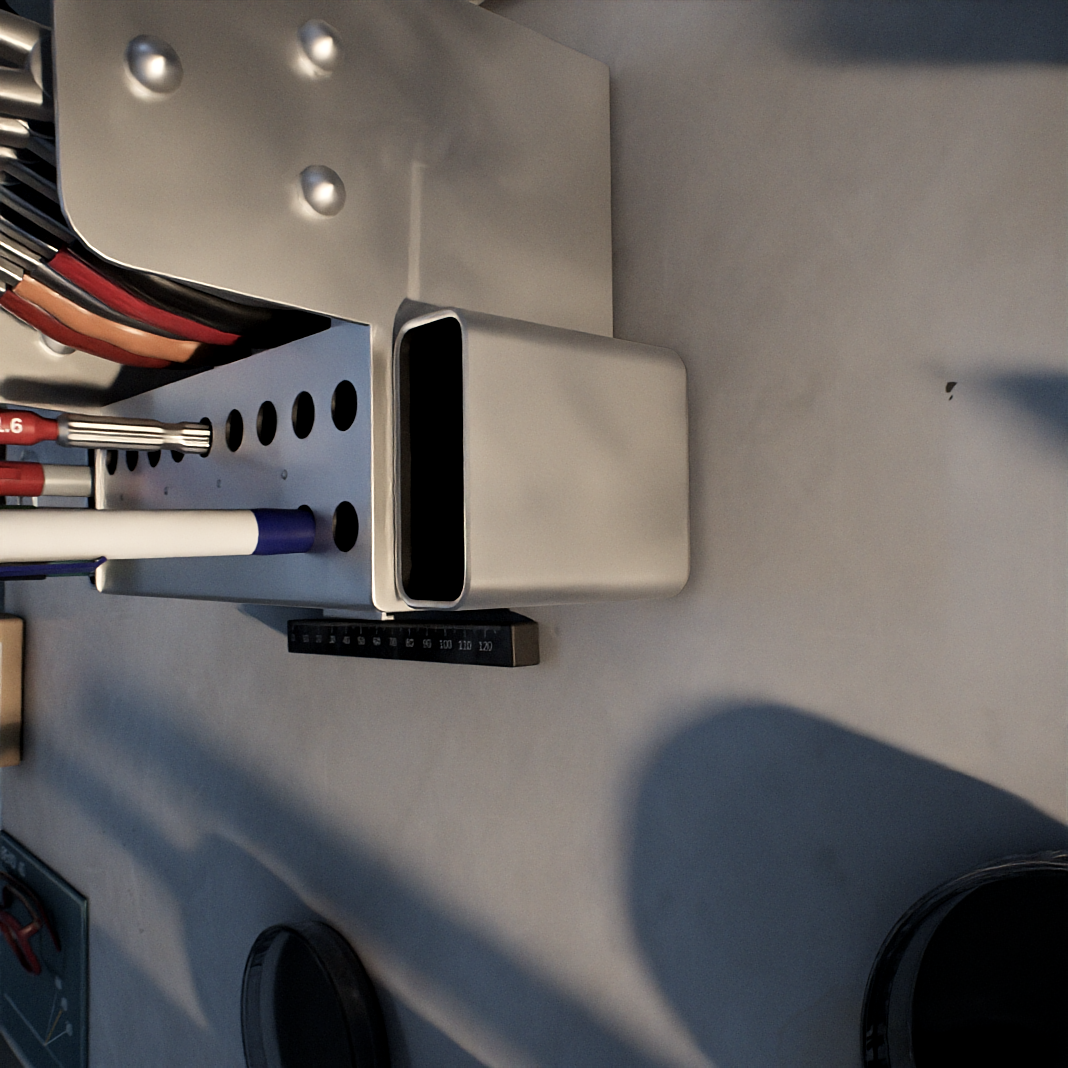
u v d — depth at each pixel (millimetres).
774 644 237
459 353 233
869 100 219
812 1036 228
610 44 278
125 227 185
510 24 250
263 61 205
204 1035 477
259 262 203
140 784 541
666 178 263
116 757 569
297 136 209
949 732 205
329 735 391
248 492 268
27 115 189
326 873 392
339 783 385
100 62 183
